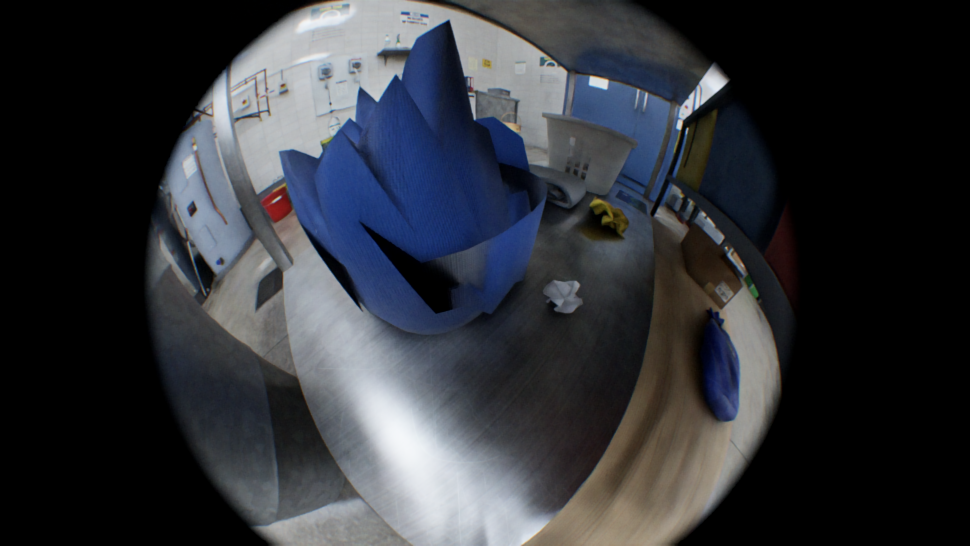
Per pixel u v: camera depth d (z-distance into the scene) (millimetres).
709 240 413
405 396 170
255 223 187
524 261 213
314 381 163
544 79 1666
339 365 183
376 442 132
